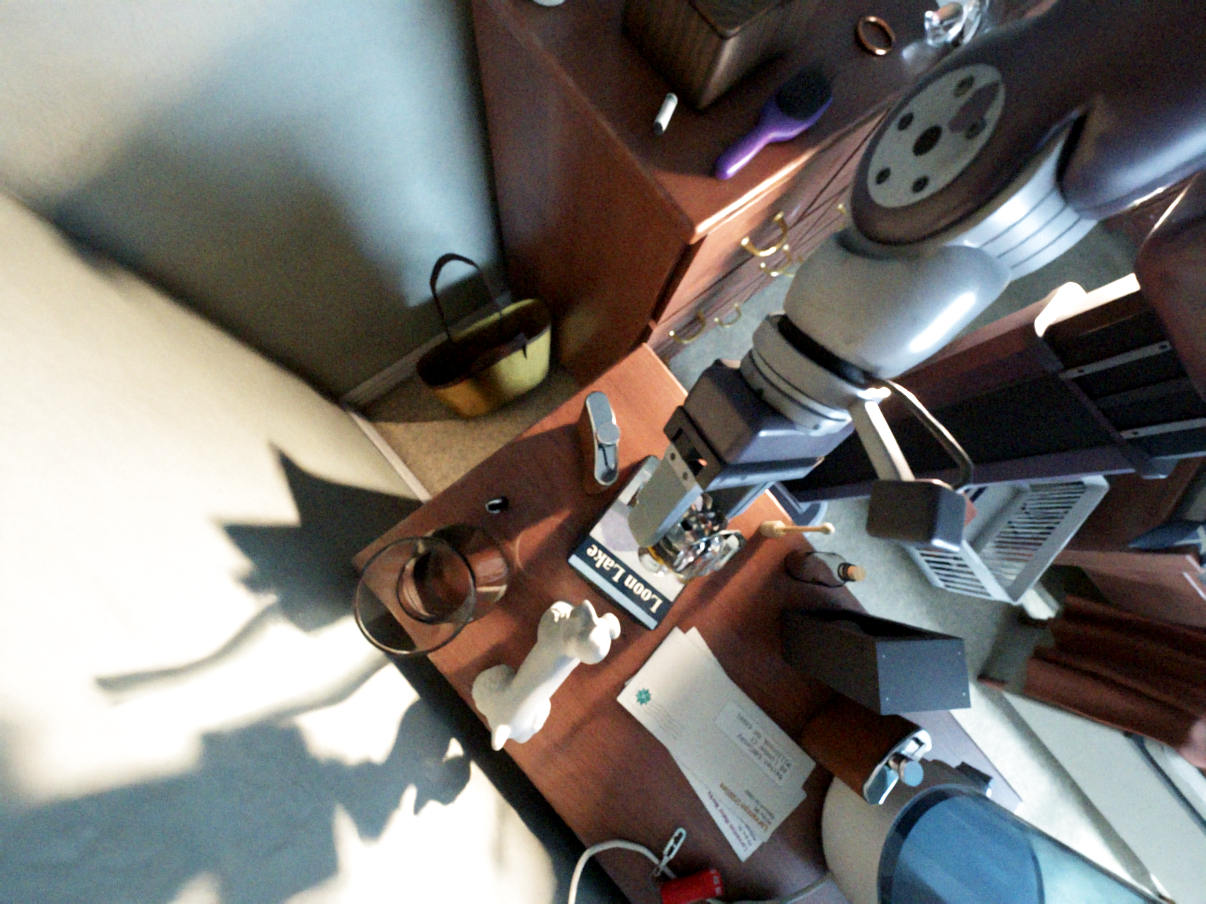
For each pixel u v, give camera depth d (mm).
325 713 284
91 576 214
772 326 179
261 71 464
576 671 426
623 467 469
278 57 464
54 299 352
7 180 405
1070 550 1280
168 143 461
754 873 428
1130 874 1392
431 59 570
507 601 424
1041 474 550
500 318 999
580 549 430
